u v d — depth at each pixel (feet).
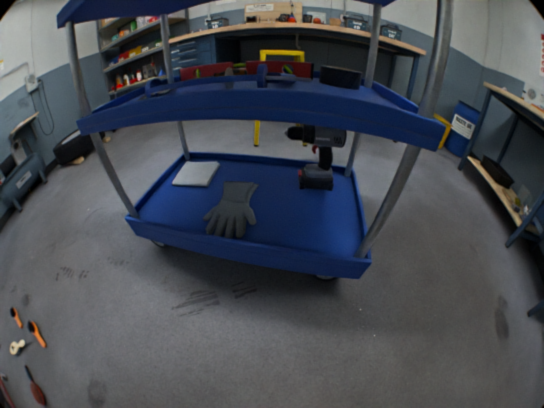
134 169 3.839
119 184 1.516
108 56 5.287
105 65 5.401
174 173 2.463
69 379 0.836
